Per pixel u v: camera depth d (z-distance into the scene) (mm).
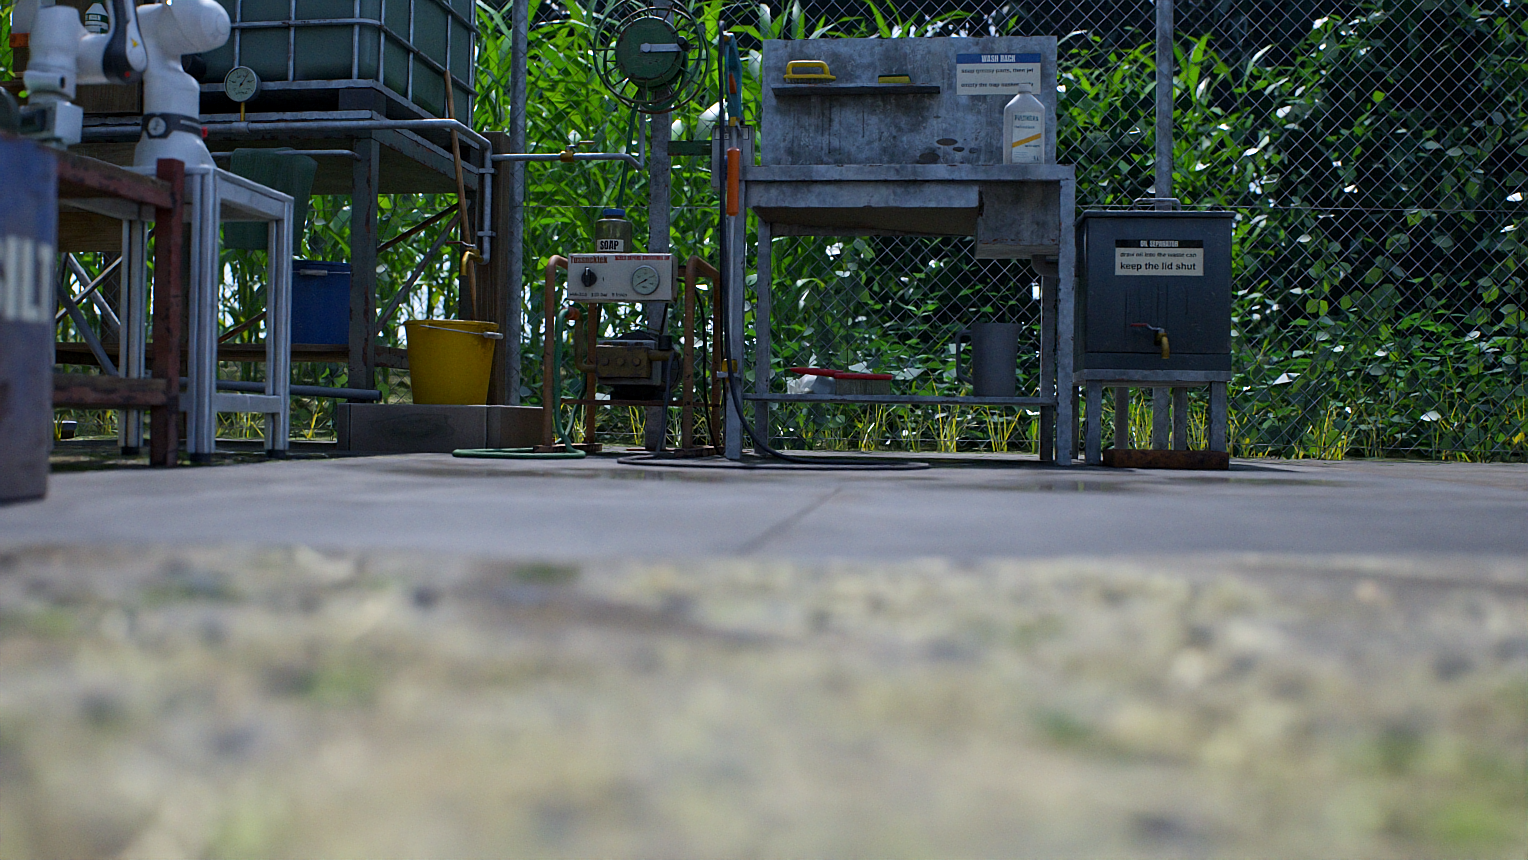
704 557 1033
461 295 4998
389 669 575
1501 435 4844
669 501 1733
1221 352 3718
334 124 4019
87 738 442
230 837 343
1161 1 4922
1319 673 604
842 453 4596
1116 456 3516
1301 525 1476
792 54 4288
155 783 391
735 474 2587
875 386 3758
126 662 579
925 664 617
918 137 4238
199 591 810
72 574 883
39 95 2518
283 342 3000
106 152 4144
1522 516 1685
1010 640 689
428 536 1167
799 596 851
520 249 5239
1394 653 660
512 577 920
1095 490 2177
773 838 349
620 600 817
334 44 4103
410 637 665
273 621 705
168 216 2593
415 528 1247
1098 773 425
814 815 376
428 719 485
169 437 2597
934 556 1071
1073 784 412
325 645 635
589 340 4290
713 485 2180
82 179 2307
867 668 604
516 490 1927
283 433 3009
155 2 4164
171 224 2593
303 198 3972
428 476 2317
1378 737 477
